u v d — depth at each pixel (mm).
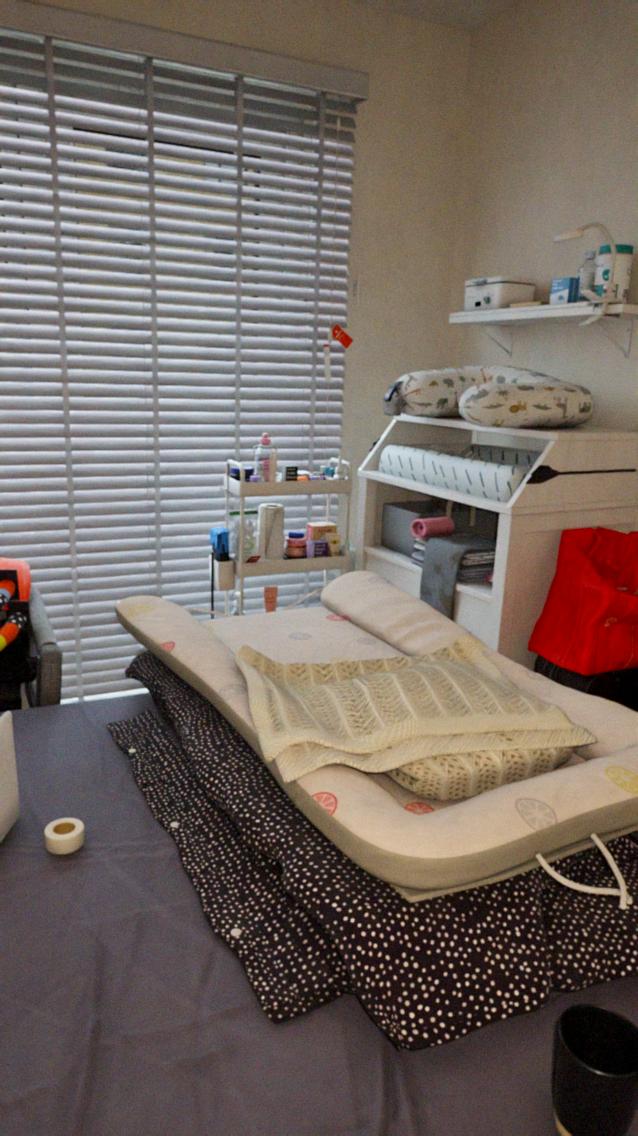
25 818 1121
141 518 2633
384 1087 718
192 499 2704
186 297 2507
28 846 1057
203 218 2457
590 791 882
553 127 2396
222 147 2425
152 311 2458
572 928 859
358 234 2745
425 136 2755
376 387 2930
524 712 1046
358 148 2665
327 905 813
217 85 2372
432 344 2983
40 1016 792
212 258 2508
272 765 983
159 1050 757
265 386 2683
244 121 2431
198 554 2745
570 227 2365
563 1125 665
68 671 2656
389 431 2518
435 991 757
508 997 761
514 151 2568
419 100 2711
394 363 2936
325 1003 808
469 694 1078
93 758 1299
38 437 2414
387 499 2574
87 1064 731
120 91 2284
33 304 2318
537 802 855
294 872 860
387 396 2285
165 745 1303
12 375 2347
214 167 2453
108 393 2474
